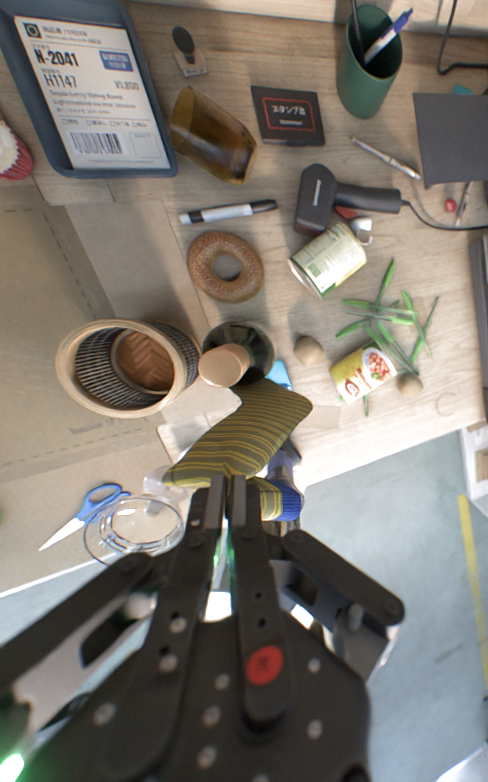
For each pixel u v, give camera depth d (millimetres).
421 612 2069
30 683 75
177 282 455
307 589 129
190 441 513
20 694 73
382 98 459
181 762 68
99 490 478
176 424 499
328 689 87
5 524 445
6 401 415
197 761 69
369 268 557
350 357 527
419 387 607
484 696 2581
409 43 499
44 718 82
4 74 354
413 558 1932
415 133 534
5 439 424
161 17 390
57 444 446
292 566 125
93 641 96
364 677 97
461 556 2090
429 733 2412
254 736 74
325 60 463
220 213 446
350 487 1648
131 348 445
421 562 1965
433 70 522
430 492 1861
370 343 533
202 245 431
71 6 347
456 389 690
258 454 180
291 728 78
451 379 679
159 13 388
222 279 478
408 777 2442
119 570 99
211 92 423
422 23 485
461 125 500
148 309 449
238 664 86
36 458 441
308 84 462
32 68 357
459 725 2541
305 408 295
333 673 90
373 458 651
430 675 2255
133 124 397
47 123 365
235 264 479
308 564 119
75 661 85
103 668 1387
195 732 73
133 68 385
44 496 454
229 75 426
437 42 514
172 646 81
